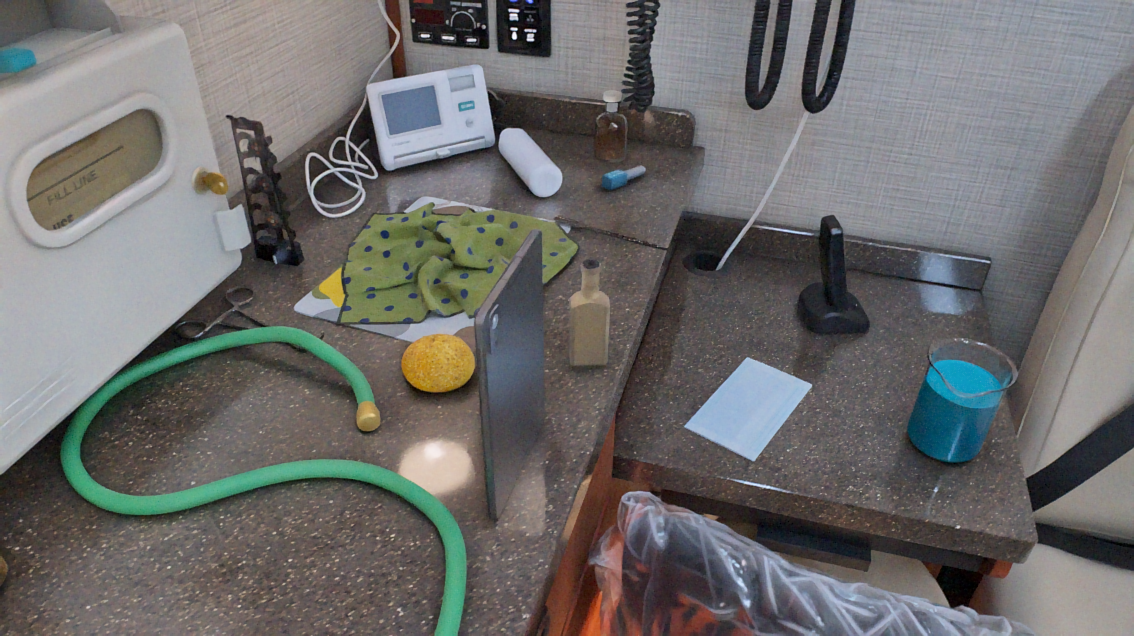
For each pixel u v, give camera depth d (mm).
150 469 693
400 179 1165
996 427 1002
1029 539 857
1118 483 1108
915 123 1164
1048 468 1100
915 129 1168
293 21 1051
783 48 1101
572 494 678
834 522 919
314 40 1106
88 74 612
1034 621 1030
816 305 1170
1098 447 1066
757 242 1326
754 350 1128
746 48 1173
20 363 597
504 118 1329
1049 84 1080
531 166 1103
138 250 698
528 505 667
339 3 1149
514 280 583
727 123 1246
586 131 1300
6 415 592
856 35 1119
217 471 692
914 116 1158
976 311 1214
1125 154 970
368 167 1198
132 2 786
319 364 815
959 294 1252
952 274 1259
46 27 681
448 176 1174
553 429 742
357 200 1110
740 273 1293
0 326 575
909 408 1031
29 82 571
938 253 1247
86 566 607
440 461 707
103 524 641
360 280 922
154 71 678
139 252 699
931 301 1234
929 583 1057
